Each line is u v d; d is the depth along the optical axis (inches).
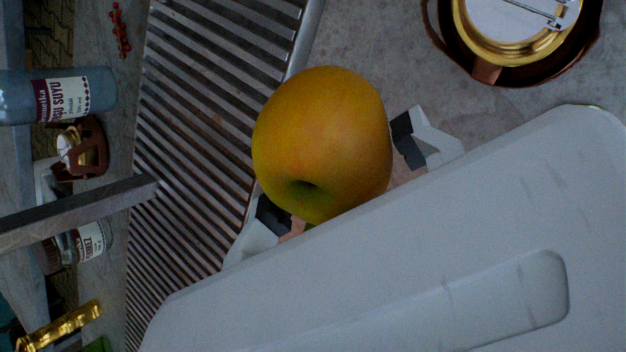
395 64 10.69
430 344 3.16
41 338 25.03
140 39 17.07
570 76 8.28
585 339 2.32
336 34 11.47
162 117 17.28
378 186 5.73
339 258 4.39
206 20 14.20
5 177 26.12
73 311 27.58
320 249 4.69
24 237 12.27
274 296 4.72
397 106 10.99
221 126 15.14
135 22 17.00
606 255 2.53
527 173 3.40
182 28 15.07
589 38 7.11
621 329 2.22
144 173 17.27
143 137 16.91
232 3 12.05
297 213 6.48
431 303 3.40
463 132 10.10
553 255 2.90
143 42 16.99
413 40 10.22
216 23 12.69
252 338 4.51
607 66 7.80
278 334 4.28
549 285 2.79
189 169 17.04
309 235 5.02
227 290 5.44
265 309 4.68
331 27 11.50
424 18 7.48
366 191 5.62
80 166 19.83
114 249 24.38
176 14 13.69
